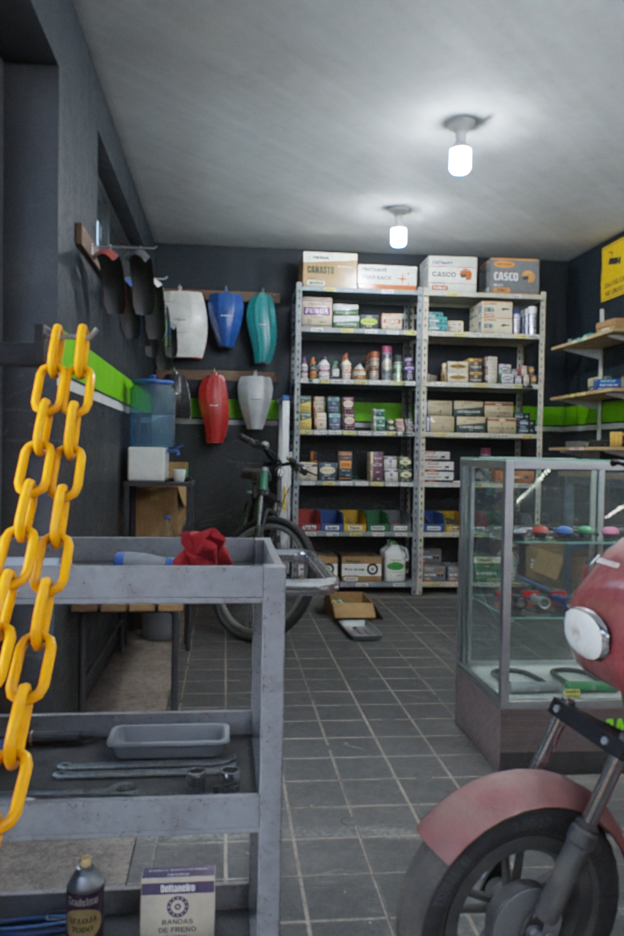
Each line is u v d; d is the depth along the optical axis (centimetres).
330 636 403.5
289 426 553.2
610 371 507.0
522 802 122.7
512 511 230.1
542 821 125.0
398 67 290.2
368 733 264.7
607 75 294.2
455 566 530.1
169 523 415.1
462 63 286.6
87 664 295.6
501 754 231.4
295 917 159.8
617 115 328.1
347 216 471.9
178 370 542.1
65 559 70.9
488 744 241.4
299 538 389.2
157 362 493.0
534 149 365.2
